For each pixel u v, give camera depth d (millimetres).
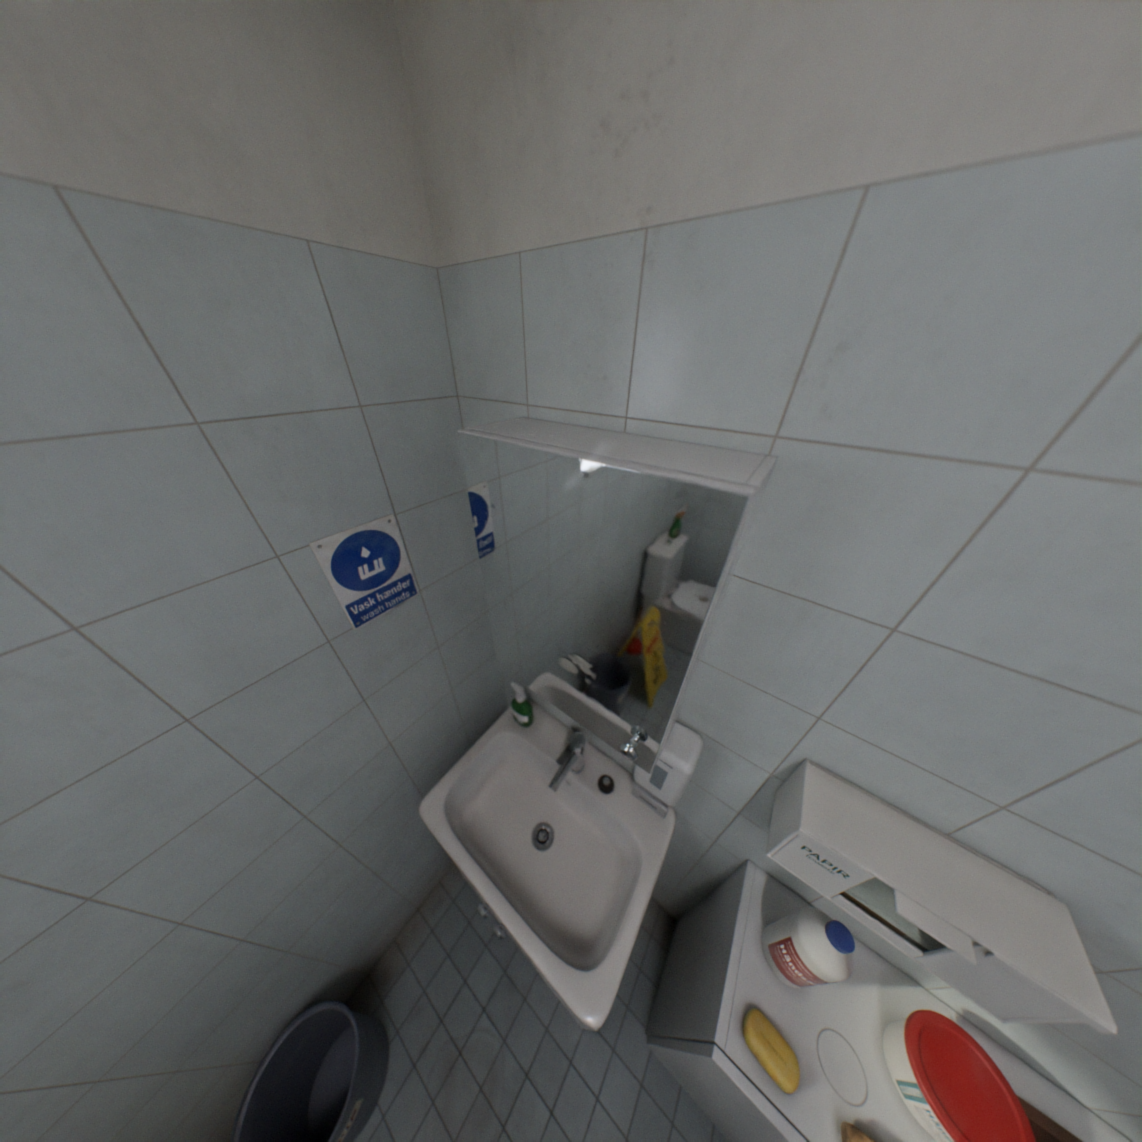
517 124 388
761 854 746
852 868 435
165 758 481
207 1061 723
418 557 720
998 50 210
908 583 361
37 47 261
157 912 542
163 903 544
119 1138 620
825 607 424
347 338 486
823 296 303
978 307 257
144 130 308
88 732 410
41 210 283
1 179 266
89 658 390
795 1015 597
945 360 278
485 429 483
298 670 593
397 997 1099
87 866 452
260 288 400
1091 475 260
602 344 444
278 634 546
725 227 322
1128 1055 450
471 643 978
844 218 276
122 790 454
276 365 434
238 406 419
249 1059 823
